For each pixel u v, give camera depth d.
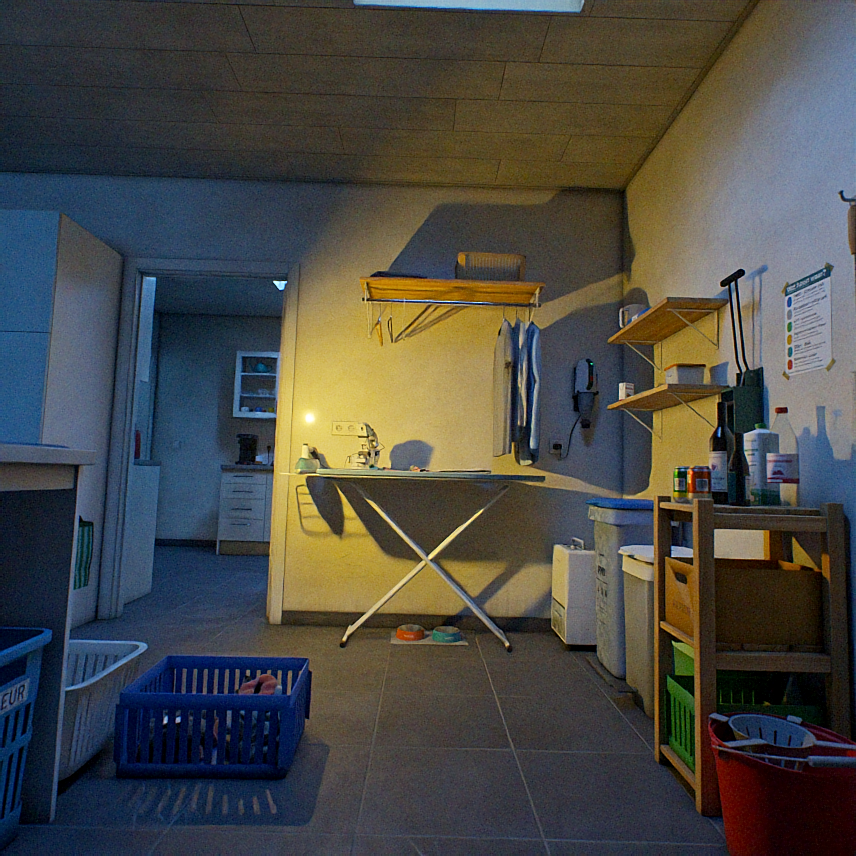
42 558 1.435
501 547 3.287
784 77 1.911
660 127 2.838
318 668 2.526
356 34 2.296
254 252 3.427
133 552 3.679
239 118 2.869
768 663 1.529
